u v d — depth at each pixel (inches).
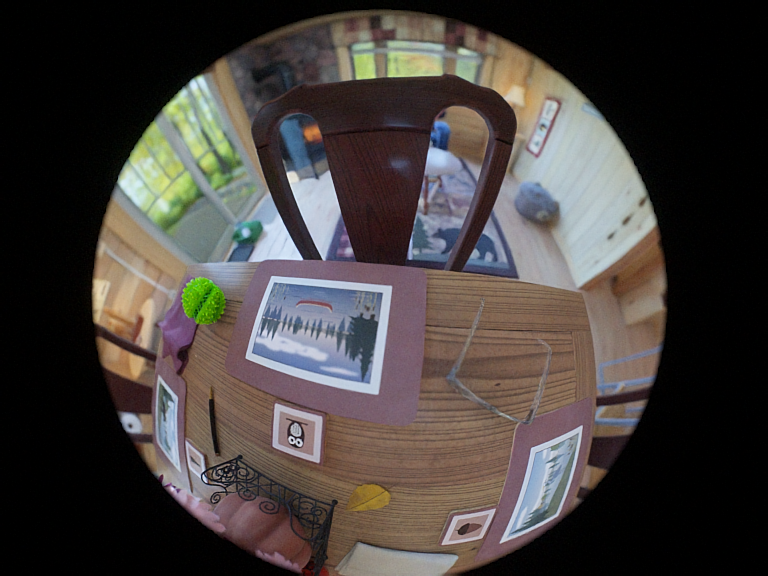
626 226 14.49
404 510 4.86
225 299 10.90
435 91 4.51
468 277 10.44
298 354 8.81
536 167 50.92
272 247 53.17
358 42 23.40
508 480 4.70
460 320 9.33
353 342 8.98
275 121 5.92
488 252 46.78
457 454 6.25
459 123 64.95
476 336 8.88
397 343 8.84
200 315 7.93
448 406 7.47
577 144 21.72
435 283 10.38
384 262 15.97
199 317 7.88
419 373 8.14
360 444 6.89
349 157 8.44
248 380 8.14
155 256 22.73
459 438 6.64
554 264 44.65
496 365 8.07
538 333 8.49
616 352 26.37
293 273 11.06
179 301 11.12
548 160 41.24
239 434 6.73
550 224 51.77
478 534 2.88
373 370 8.34
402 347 8.74
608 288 38.14
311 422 7.13
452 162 43.14
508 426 6.47
